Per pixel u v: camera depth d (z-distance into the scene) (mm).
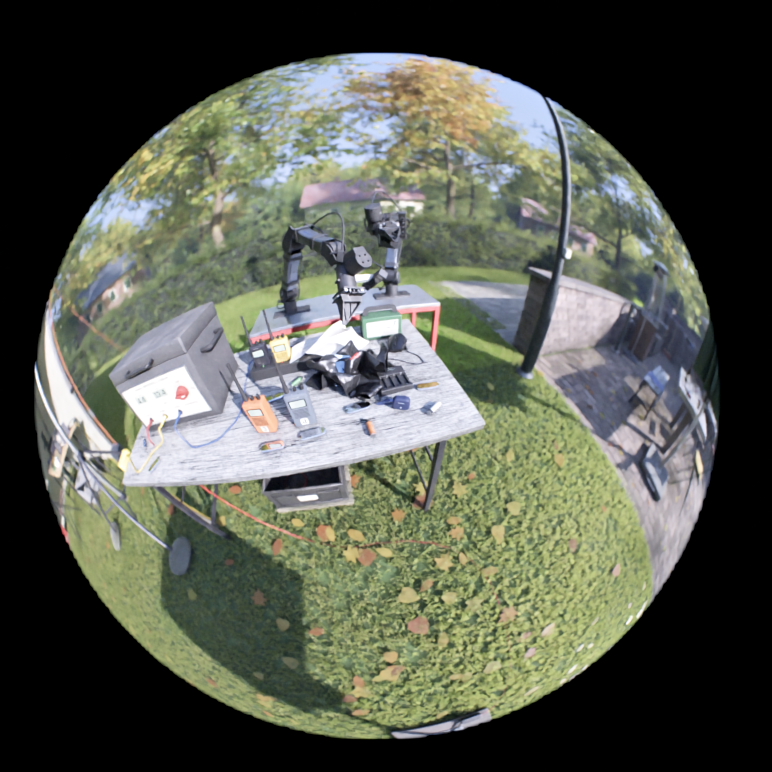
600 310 1793
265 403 508
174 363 444
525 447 1304
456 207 26710
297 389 512
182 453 496
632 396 1417
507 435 1392
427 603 725
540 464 1197
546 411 1513
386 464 1277
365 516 1085
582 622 318
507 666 312
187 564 708
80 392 2065
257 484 1198
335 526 1044
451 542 947
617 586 357
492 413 1523
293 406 517
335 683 365
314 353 730
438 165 10000
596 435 1270
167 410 524
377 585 811
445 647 514
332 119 3481
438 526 1019
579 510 886
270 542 955
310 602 733
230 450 514
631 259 15226
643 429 1170
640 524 580
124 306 2845
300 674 384
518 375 1821
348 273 632
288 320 962
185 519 950
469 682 296
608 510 809
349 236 3958
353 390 652
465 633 549
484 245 4318
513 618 545
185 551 753
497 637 500
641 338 1974
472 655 451
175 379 471
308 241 629
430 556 893
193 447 511
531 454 1261
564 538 791
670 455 591
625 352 2225
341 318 664
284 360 725
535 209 11614
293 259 762
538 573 711
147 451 486
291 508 1069
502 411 1549
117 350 3346
